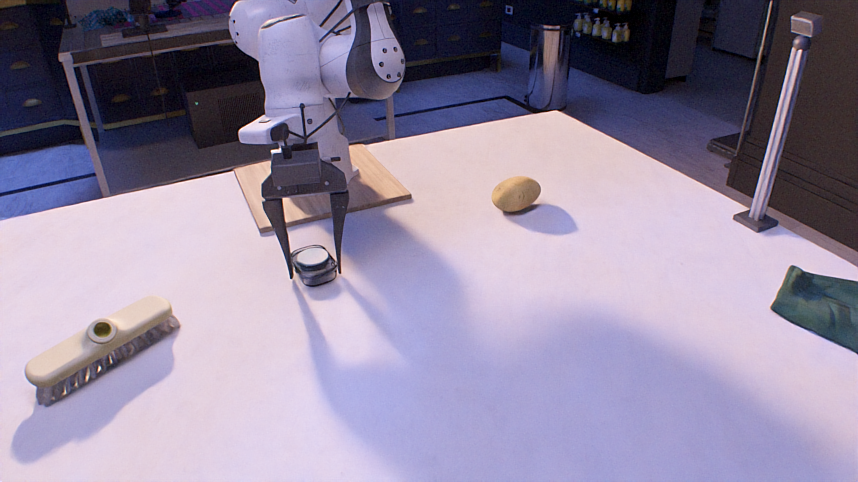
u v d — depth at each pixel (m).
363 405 0.730
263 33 0.826
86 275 0.986
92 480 0.632
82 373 0.765
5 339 0.840
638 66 4.584
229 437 0.688
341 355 0.809
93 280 0.973
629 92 4.654
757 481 0.618
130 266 1.008
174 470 0.646
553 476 0.636
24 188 3.348
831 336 0.802
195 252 1.044
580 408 0.719
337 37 0.883
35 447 0.669
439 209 1.165
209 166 2.968
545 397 0.736
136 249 1.056
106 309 0.903
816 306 0.845
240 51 3.872
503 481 0.632
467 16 4.816
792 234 1.063
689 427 0.687
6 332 0.855
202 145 3.172
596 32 4.597
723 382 0.748
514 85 4.833
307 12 1.044
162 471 0.645
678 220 1.114
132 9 2.473
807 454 0.644
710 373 0.763
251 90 3.167
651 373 0.767
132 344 0.809
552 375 0.769
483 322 0.865
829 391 0.726
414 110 4.328
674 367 0.775
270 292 0.937
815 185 2.736
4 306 0.911
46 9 3.401
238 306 0.907
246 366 0.792
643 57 4.521
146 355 0.812
